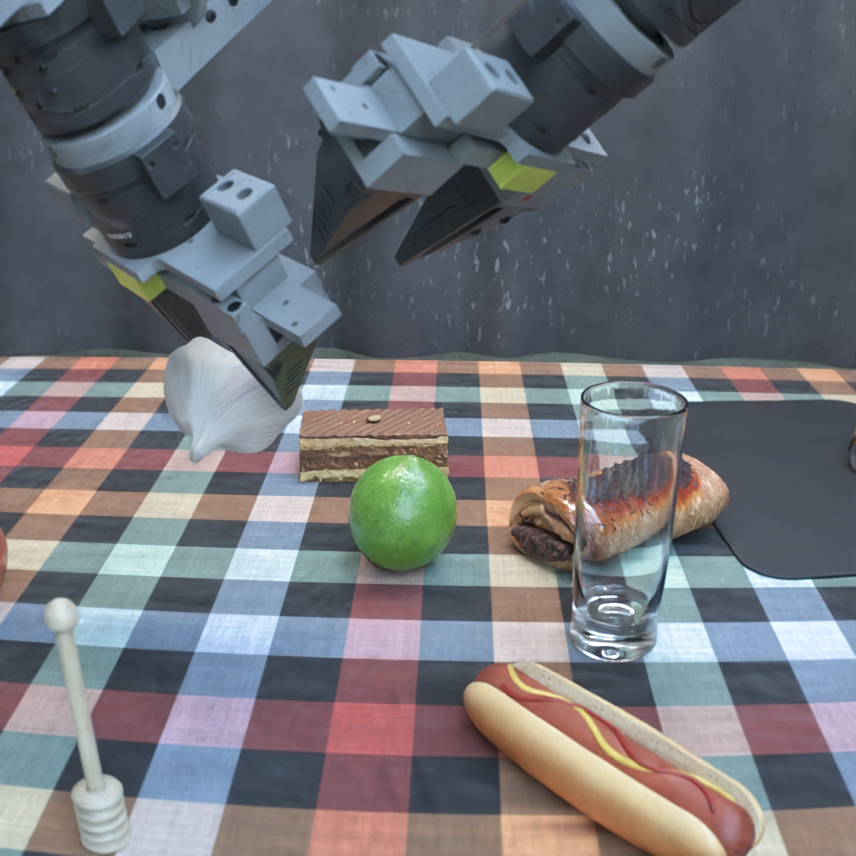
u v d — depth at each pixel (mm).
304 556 622
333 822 409
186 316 534
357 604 571
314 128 937
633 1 363
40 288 977
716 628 546
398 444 716
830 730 459
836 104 901
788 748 449
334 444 714
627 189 936
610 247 958
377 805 419
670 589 586
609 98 395
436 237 485
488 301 976
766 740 455
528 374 943
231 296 424
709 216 934
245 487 713
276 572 604
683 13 365
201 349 505
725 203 934
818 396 894
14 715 467
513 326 978
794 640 533
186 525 658
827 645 527
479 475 735
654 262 949
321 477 721
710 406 862
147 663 513
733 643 532
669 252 943
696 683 499
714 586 588
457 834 403
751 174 928
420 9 872
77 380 924
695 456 762
